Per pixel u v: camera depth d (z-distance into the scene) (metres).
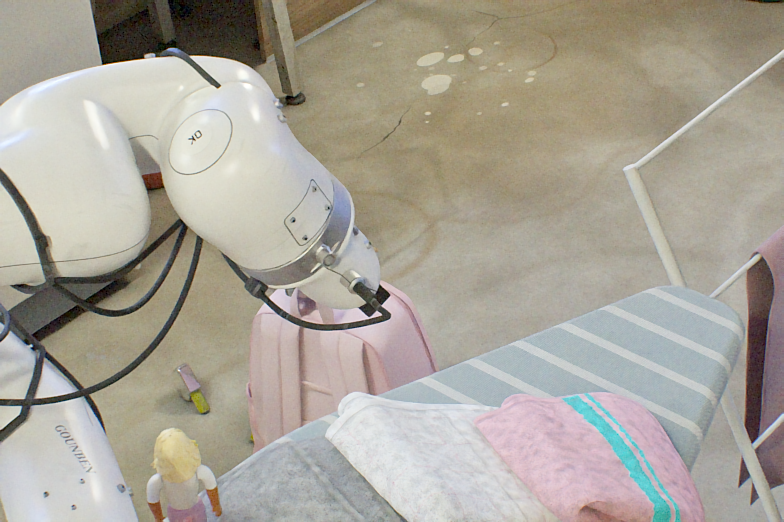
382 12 4.084
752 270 2.045
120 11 4.137
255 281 1.106
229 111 1.043
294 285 1.099
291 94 3.776
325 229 1.079
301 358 2.649
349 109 3.759
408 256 3.329
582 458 1.454
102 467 1.184
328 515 1.428
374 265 1.130
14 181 0.996
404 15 4.065
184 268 3.356
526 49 3.899
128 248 1.023
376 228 3.408
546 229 3.361
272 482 1.473
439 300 3.215
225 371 3.105
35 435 1.199
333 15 4.048
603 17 3.985
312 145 3.659
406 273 3.287
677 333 1.683
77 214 1.000
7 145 1.014
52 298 3.189
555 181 3.485
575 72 3.805
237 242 1.056
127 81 1.063
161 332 1.074
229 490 1.489
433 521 1.381
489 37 3.953
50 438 1.195
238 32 4.065
